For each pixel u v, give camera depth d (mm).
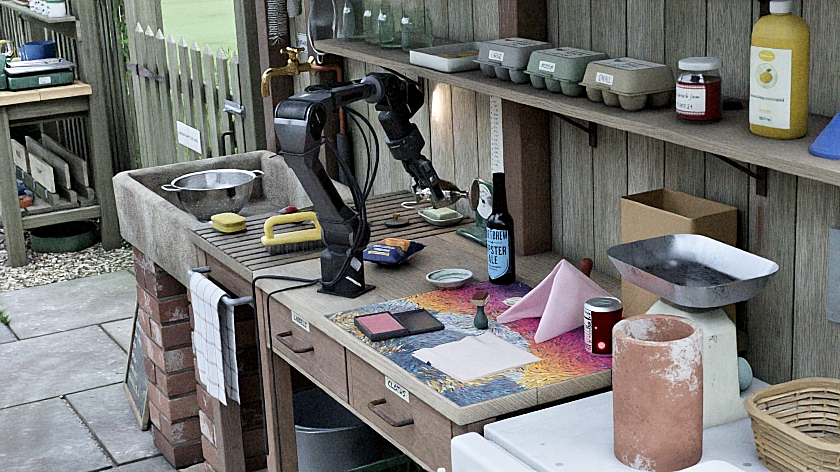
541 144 2935
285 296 2822
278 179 4061
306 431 3278
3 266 6217
